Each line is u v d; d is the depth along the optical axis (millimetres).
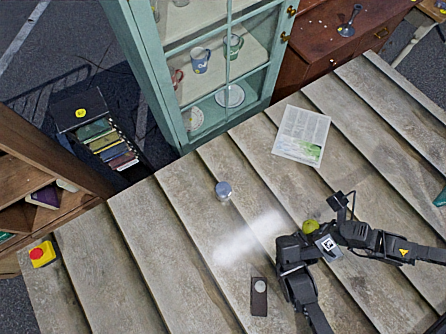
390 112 1133
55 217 1297
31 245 911
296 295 556
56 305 837
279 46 1084
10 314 1501
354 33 1238
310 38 1226
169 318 823
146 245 911
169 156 1904
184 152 1377
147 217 950
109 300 843
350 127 1103
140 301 842
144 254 899
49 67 2241
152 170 1459
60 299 844
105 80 2185
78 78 2193
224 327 813
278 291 853
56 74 2211
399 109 1139
